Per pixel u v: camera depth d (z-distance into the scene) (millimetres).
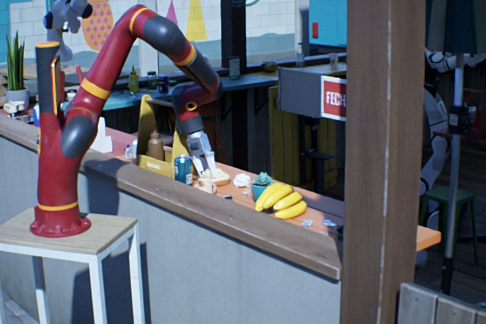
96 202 3021
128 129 5167
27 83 10337
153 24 2413
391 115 1752
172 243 2611
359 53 1783
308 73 2065
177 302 2655
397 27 1712
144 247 2772
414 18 1747
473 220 4369
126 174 2857
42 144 2358
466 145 7426
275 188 2547
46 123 2340
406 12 1724
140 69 11486
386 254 1840
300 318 2134
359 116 1818
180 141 2930
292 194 2513
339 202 2653
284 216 2478
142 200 2723
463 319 1699
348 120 1849
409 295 1826
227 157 5774
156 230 2681
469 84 7693
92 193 3036
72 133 2338
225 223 2313
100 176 2910
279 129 4160
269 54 13090
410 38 1749
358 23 1768
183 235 2546
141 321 2627
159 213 2644
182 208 2485
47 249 2316
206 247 2449
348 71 1821
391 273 1869
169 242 2625
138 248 2576
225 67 5697
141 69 11464
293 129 4278
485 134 4491
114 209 2907
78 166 2386
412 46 1759
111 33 2507
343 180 6301
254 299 2292
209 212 2413
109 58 2508
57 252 2305
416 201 1879
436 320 1767
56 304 3576
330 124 4622
